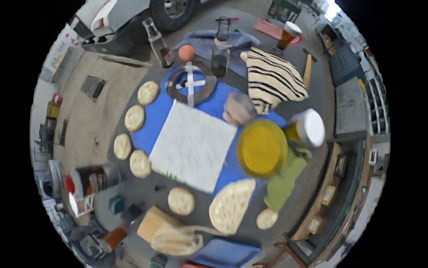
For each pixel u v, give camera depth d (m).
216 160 0.339
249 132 0.275
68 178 0.110
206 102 0.358
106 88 1.284
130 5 0.380
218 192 0.331
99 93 1.278
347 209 0.332
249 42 0.358
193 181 0.332
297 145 0.348
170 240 0.264
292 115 0.359
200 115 0.351
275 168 0.263
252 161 0.256
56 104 1.105
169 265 0.283
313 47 1.450
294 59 0.390
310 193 1.132
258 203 0.328
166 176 0.337
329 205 0.738
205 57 0.376
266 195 0.331
